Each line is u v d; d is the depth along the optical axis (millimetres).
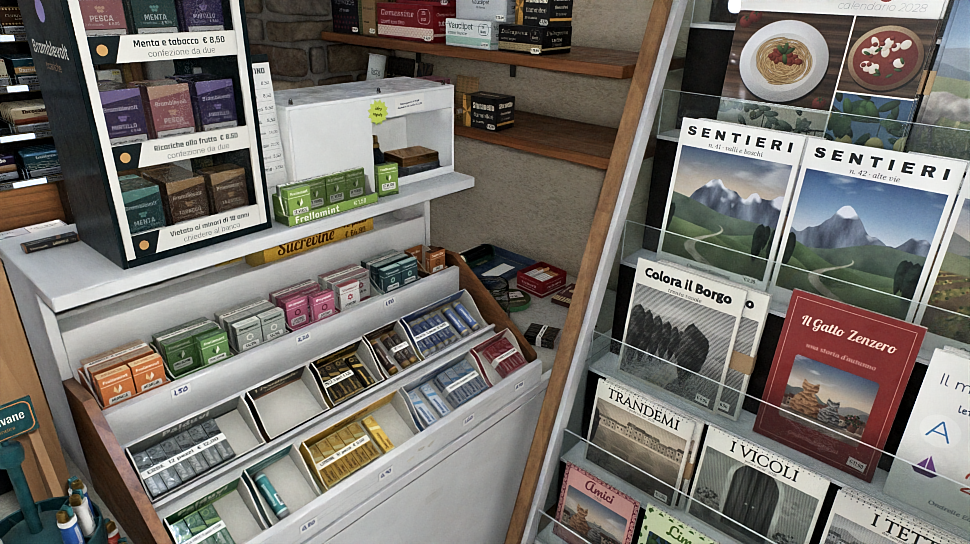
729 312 1119
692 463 1175
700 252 1196
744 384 1130
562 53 1462
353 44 1995
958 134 950
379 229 1354
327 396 1107
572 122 1691
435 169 1372
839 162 1013
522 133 1557
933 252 953
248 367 1073
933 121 967
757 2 1096
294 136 1100
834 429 1042
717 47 1185
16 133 2011
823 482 1032
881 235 994
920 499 968
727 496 1143
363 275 1272
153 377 978
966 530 936
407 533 1152
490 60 1492
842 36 1023
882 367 983
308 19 1874
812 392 1056
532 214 1915
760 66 1114
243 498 956
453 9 1636
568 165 1773
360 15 1771
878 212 991
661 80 1188
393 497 1090
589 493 1291
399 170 1359
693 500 1188
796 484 1061
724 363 1141
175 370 1030
